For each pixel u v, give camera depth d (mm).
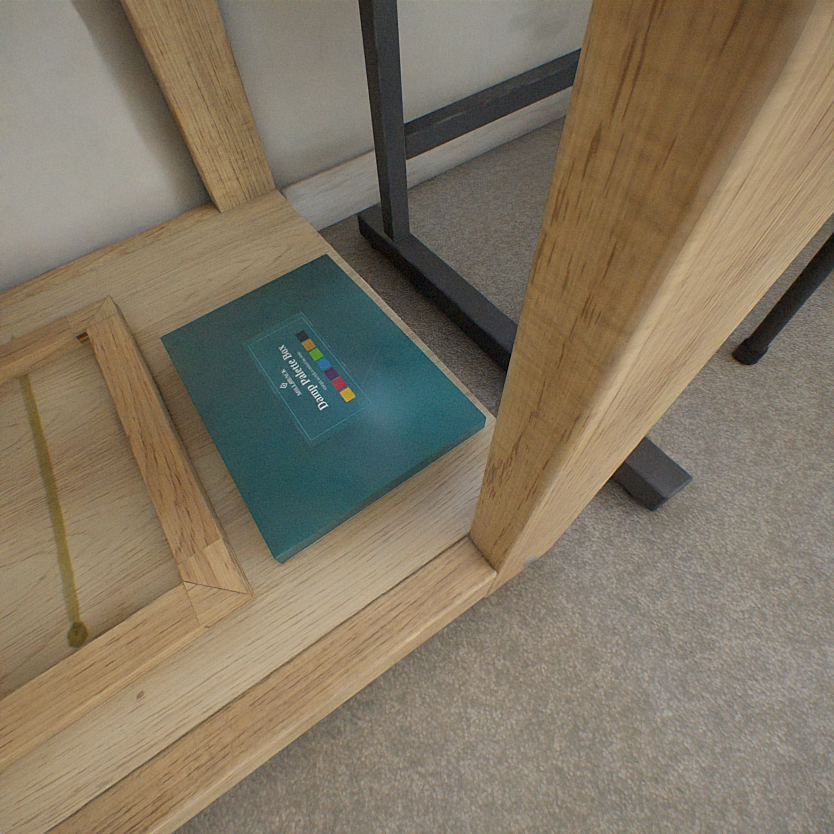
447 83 709
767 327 505
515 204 752
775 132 70
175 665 315
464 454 382
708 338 153
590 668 393
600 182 92
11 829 273
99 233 585
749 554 431
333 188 718
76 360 482
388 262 702
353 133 681
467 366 581
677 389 193
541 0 699
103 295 536
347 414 382
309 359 418
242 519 368
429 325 624
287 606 329
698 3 63
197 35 463
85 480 401
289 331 440
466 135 789
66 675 300
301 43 561
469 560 335
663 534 448
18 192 510
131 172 557
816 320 570
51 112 478
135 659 301
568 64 595
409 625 315
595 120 86
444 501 361
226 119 531
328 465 358
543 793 352
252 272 533
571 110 89
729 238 93
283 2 522
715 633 399
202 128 524
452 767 365
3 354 470
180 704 302
